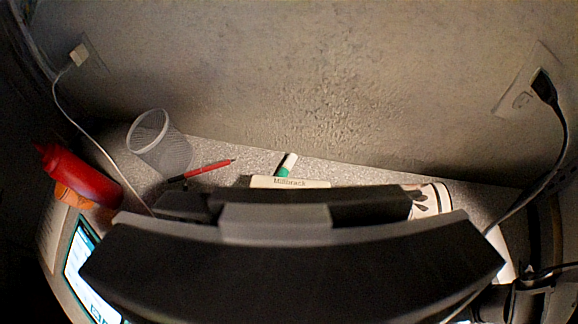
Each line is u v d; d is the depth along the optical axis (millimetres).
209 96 271
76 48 185
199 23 169
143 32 184
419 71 154
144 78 266
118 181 301
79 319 118
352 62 173
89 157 346
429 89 166
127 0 141
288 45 175
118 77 277
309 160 299
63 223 237
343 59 173
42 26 147
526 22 54
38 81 536
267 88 232
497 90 125
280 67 201
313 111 247
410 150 258
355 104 218
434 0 96
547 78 61
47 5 107
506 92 118
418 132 223
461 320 116
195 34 182
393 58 154
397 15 120
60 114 800
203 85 253
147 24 173
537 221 372
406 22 121
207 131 366
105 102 385
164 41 195
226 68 218
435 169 279
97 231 239
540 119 106
